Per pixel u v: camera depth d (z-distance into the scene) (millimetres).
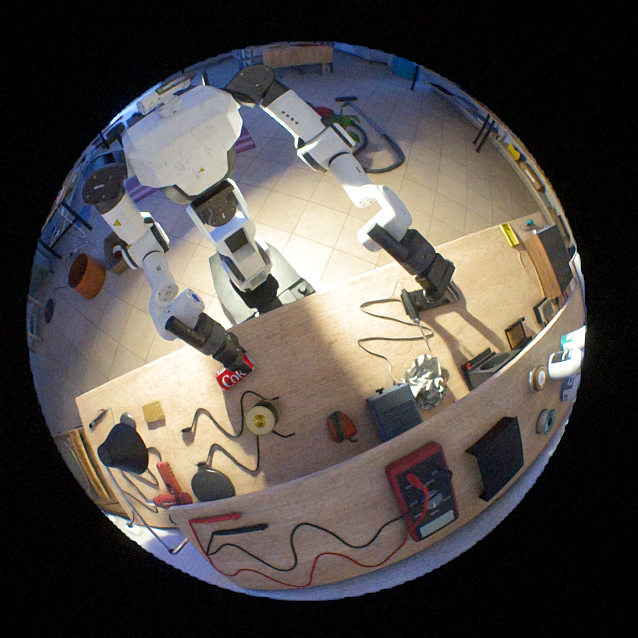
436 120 2168
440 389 742
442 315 819
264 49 1610
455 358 791
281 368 791
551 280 759
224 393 775
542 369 324
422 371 778
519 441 290
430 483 288
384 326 814
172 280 598
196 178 537
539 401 336
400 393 691
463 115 2268
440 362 789
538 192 1666
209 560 281
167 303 616
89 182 330
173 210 1882
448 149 2046
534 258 837
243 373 736
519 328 794
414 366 760
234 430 753
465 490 311
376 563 285
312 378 784
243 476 722
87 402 756
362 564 286
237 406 768
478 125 2147
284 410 766
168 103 320
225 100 388
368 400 728
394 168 1953
